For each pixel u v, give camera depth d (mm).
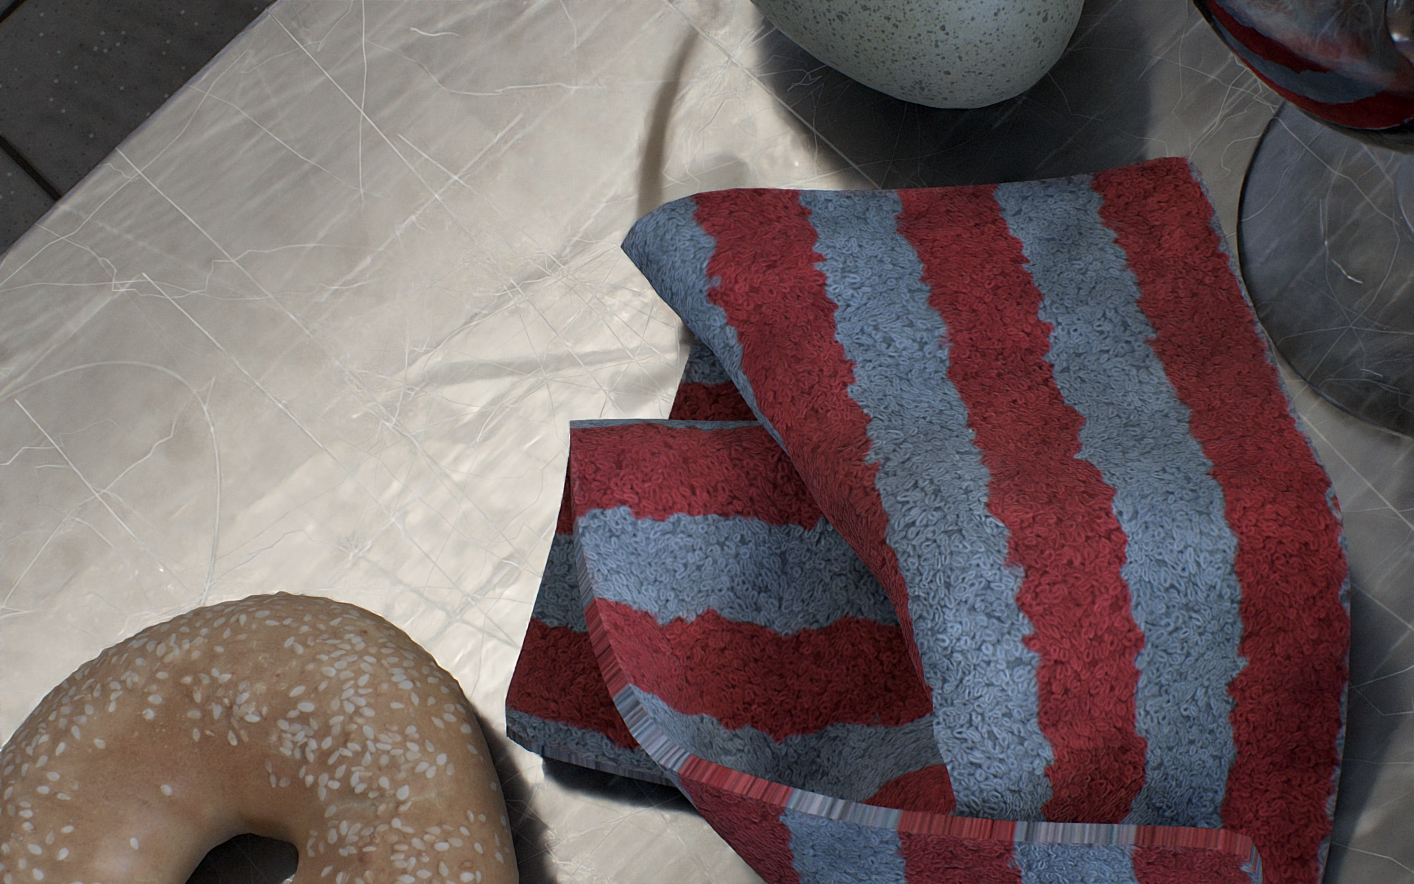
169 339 569
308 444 556
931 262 523
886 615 511
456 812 503
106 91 1681
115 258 577
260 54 586
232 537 552
